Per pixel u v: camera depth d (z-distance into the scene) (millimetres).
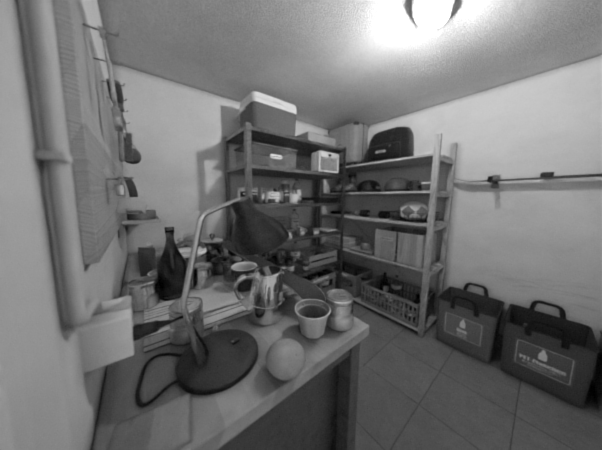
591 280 1101
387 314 1649
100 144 433
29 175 151
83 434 258
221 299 658
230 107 1534
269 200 1411
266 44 974
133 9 796
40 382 143
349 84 1315
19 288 128
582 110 1089
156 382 375
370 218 1770
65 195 209
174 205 1367
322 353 448
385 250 1642
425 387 1063
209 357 413
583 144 1093
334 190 2111
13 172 132
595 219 1079
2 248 115
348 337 499
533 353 1060
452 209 1570
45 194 207
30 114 190
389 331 1507
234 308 620
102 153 450
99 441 285
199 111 1406
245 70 1176
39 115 194
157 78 1244
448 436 845
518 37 923
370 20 839
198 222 371
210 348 437
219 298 664
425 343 1385
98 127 426
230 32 904
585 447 811
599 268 1079
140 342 478
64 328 227
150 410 323
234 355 419
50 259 206
